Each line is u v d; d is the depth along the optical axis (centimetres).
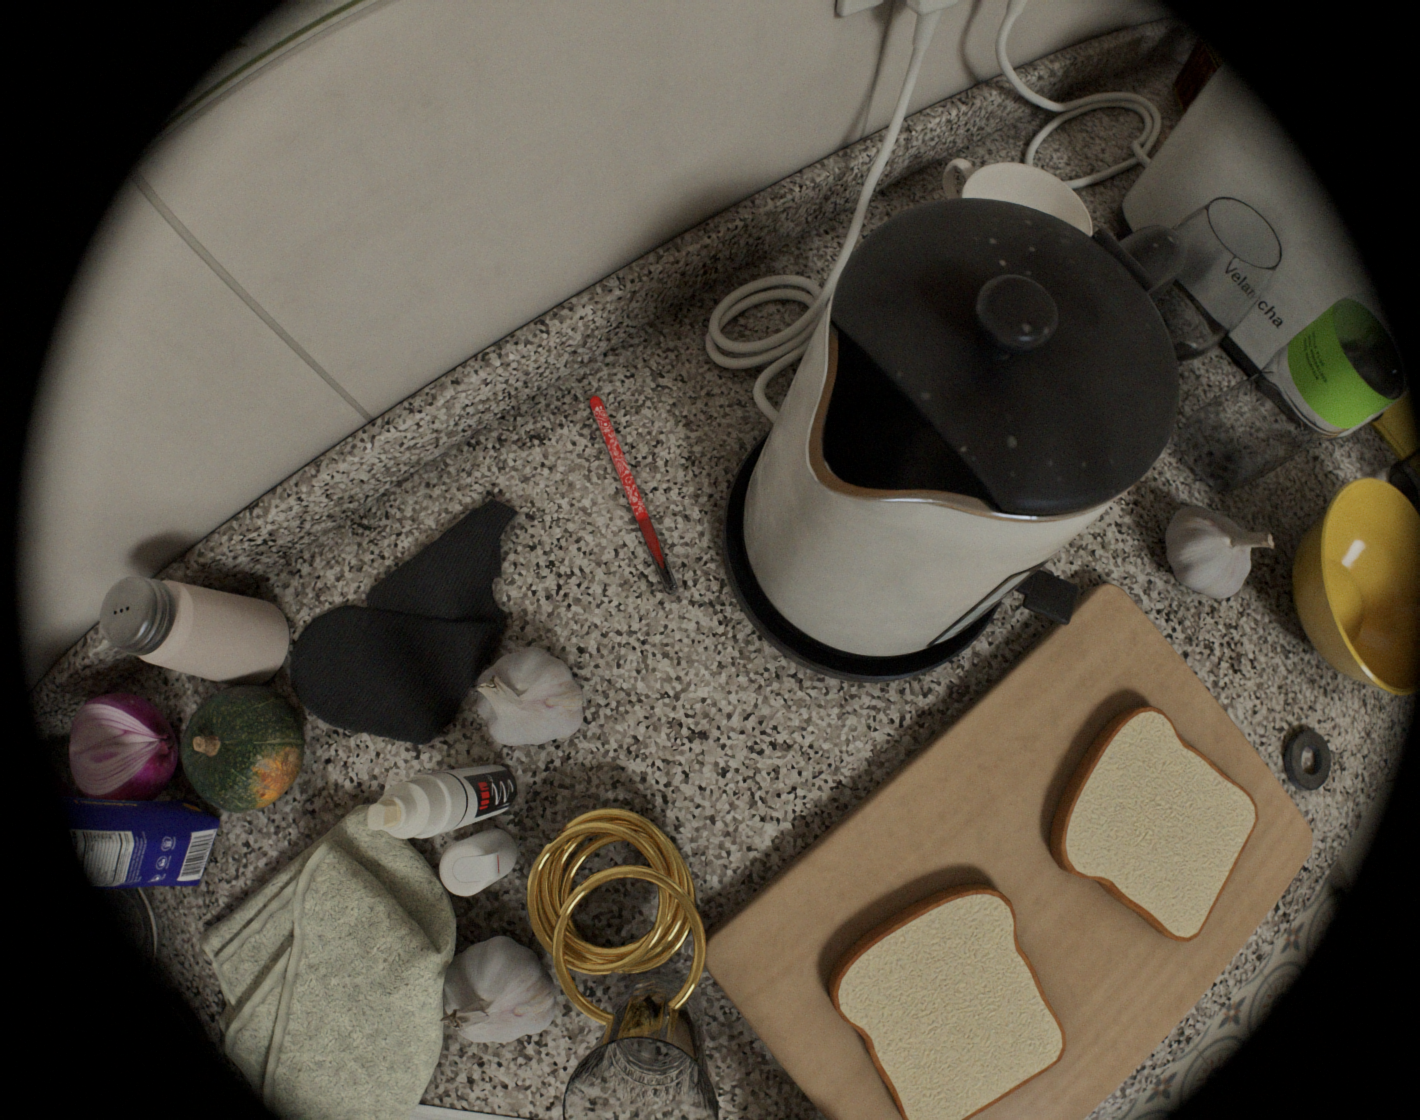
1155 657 36.3
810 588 28.9
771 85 34.1
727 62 30.9
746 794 35.6
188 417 27.7
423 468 40.8
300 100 20.0
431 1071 29.8
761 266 45.5
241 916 31.9
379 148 23.8
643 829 32.3
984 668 37.7
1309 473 41.8
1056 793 34.2
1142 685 35.9
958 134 47.0
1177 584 39.3
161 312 22.7
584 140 30.0
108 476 26.6
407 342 33.6
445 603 37.8
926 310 18.4
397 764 35.7
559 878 32.3
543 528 39.8
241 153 20.1
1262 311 39.5
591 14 24.4
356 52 19.9
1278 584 39.3
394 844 32.8
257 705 32.6
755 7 28.8
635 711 36.8
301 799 35.0
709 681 37.3
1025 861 33.2
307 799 35.0
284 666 37.1
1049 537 19.5
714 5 27.4
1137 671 36.1
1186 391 43.3
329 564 39.0
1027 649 37.4
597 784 35.6
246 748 31.1
